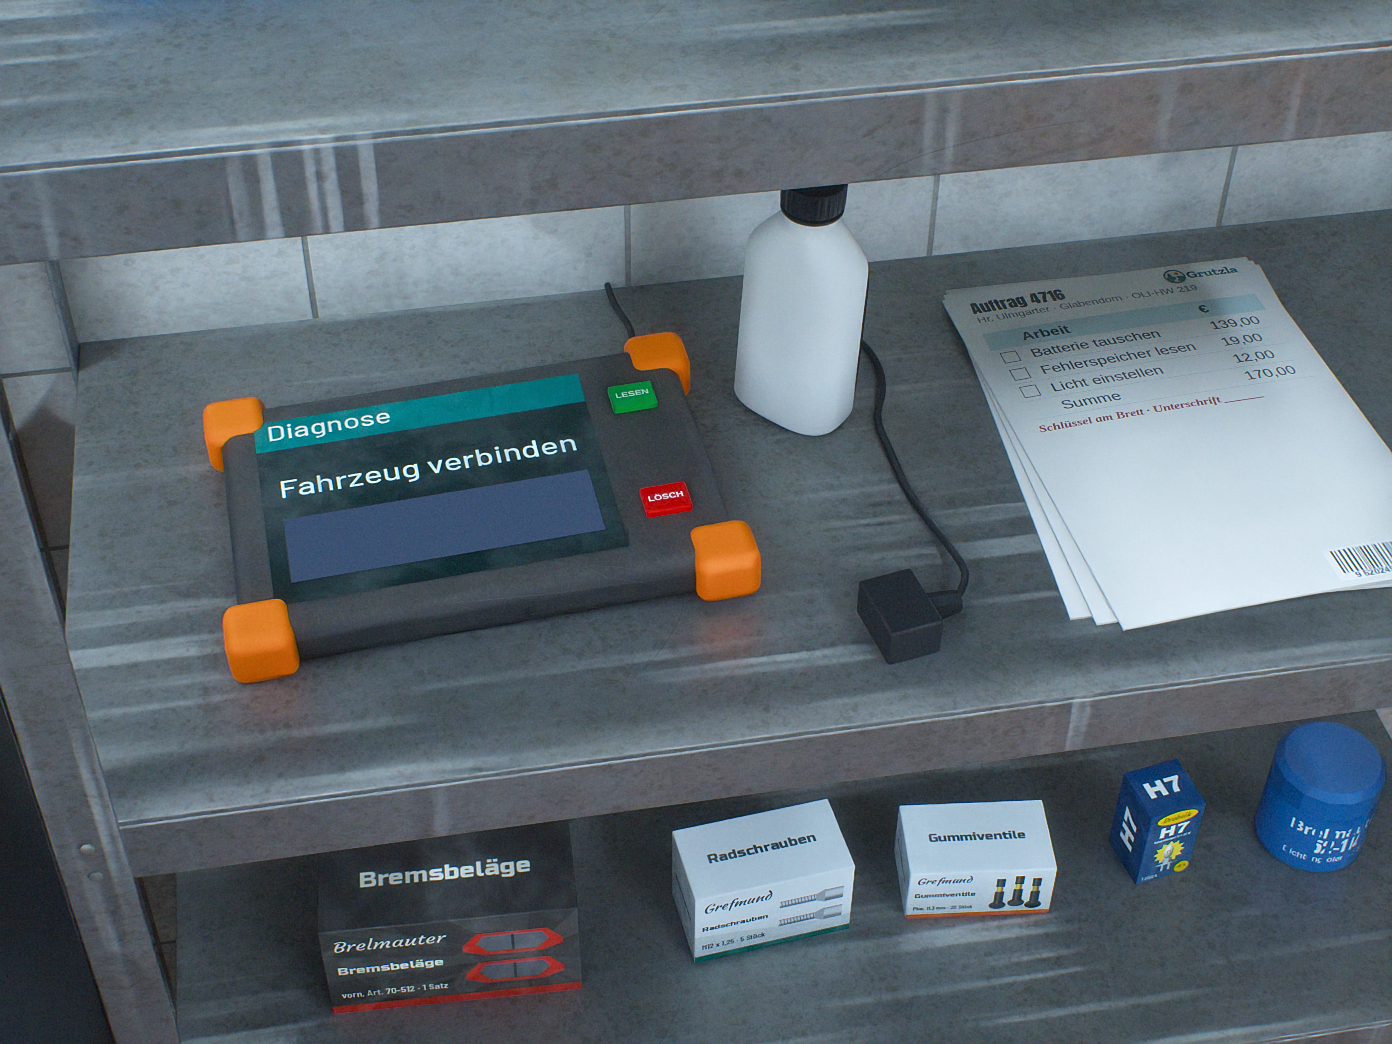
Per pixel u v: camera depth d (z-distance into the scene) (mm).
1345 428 1252
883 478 1225
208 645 1124
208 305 1310
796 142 834
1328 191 1408
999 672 1114
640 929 1440
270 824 1056
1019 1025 1387
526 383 1235
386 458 1188
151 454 1235
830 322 1188
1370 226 1413
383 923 1333
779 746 1086
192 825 1046
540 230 1316
